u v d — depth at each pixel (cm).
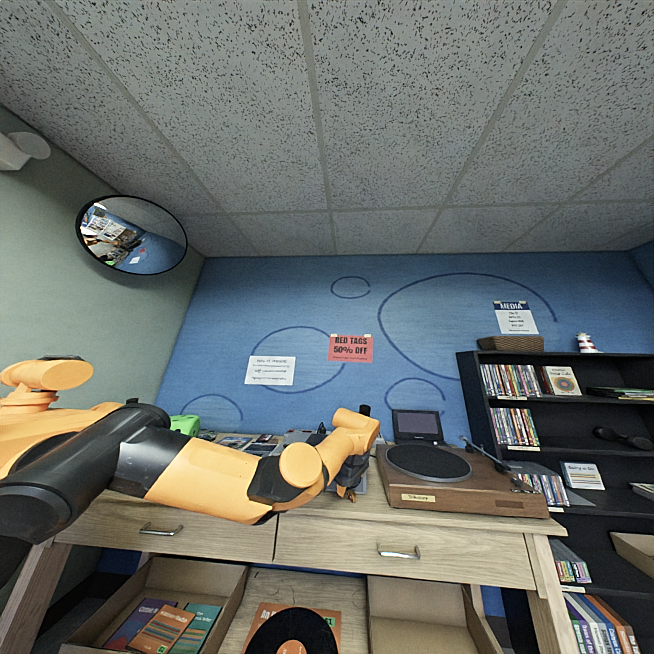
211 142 82.4
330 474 38.4
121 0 50.4
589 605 77.2
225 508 28.2
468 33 54.1
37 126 78.3
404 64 59.9
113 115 74.1
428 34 54.4
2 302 72.5
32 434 28.9
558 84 63.3
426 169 91.5
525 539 54.8
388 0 49.5
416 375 124.6
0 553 27.0
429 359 127.8
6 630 54.6
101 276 101.1
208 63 60.6
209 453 31.4
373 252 159.2
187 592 83.7
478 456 81.0
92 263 97.6
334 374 128.1
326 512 57.5
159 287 131.7
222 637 69.1
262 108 71.1
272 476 31.6
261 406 123.7
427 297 144.5
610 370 117.9
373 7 50.5
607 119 71.8
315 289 153.2
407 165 89.9
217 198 110.5
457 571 53.3
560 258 149.5
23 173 76.9
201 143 82.9
